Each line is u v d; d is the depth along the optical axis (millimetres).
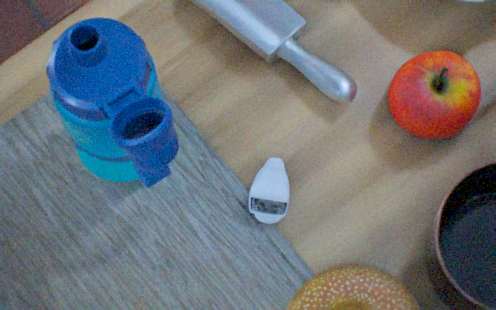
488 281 919
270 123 965
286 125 965
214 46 986
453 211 933
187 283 924
